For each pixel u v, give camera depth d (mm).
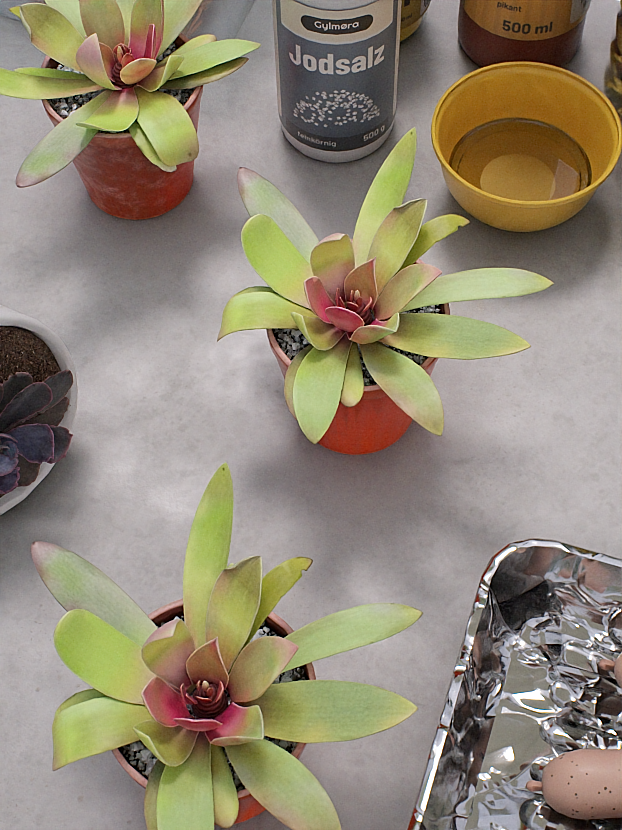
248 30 783
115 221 714
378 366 566
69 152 629
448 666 586
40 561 519
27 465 613
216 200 720
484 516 622
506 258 697
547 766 541
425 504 626
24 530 623
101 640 502
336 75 671
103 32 659
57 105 663
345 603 602
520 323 676
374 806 556
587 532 617
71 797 560
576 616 596
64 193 724
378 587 606
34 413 585
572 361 664
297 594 605
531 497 627
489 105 714
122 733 488
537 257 697
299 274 594
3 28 788
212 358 669
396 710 480
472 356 559
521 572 591
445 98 691
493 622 581
